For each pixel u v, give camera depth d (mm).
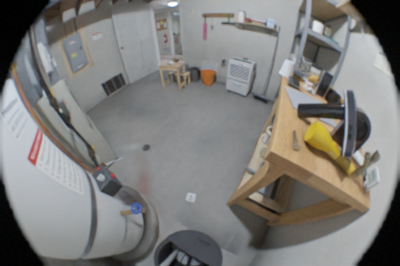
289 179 778
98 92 1928
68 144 593
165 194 938
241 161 1136
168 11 2760
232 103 1773
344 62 311
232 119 1533
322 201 314
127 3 1151
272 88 1726
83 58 1201
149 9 1578
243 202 724
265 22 972
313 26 349
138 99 1946
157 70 2963
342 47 279
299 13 583
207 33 1639
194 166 1116
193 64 2310
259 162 903
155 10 2526
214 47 1792
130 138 1352
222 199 907
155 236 645
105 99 2110
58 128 477
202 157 1179
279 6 704
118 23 1317
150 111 1686
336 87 469
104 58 1652
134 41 1895
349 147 115
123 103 1903
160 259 586
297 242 321
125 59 1994
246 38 1384
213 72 2115
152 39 2228
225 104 1753
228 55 1774
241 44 1504
